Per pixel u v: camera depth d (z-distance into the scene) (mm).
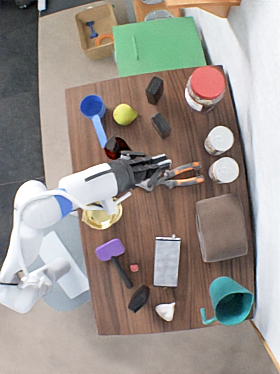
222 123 887
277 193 642
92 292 936
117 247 893
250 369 1480
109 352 1625
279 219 642
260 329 808
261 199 778
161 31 1102
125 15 1664
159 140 916
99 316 930
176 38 1092
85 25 1665
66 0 1728
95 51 1556
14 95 1754
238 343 1505
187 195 899
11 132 1748
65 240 1364
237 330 1511
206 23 1010
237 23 662
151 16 1453
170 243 875
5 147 1751
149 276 909
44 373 1691
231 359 1506
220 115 888
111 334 922
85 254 942
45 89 1726
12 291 634
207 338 1538
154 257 909
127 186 600
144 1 1439
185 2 594
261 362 1471
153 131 919
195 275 888
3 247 1739
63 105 1704
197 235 891
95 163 944
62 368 1670
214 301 737
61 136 1699
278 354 607
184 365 1551
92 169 583
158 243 880
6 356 1739
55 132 1706
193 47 1080
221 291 742
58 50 1723
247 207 869
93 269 937
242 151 921
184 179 901
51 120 1712
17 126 1742
